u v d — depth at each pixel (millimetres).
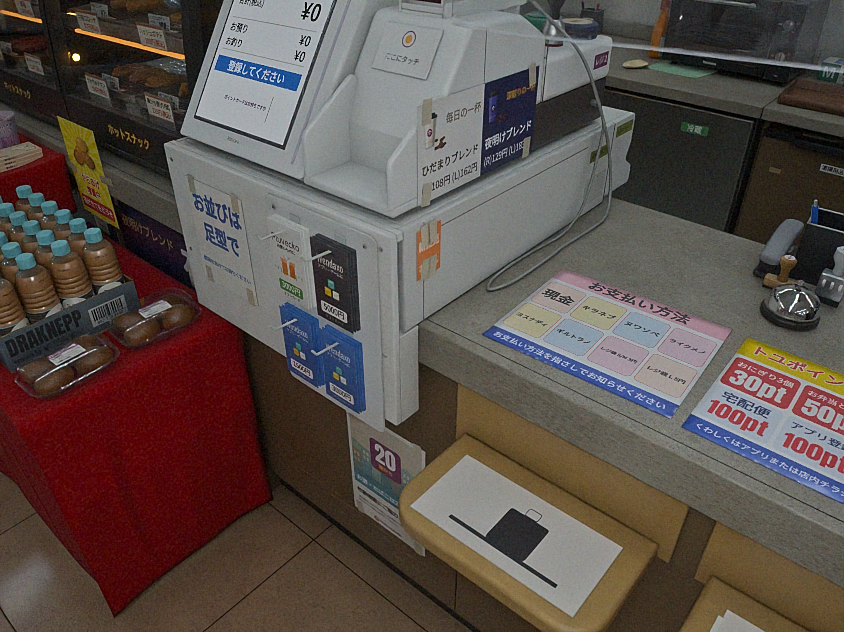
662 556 872
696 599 873
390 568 1535
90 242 1276
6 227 1380
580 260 1123
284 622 1423
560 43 1061
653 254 1142
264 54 1012
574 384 855
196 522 1513
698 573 842
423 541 886
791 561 738
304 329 1027
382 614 1441
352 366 982
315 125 908
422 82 867
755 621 770
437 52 858
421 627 1416
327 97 933
